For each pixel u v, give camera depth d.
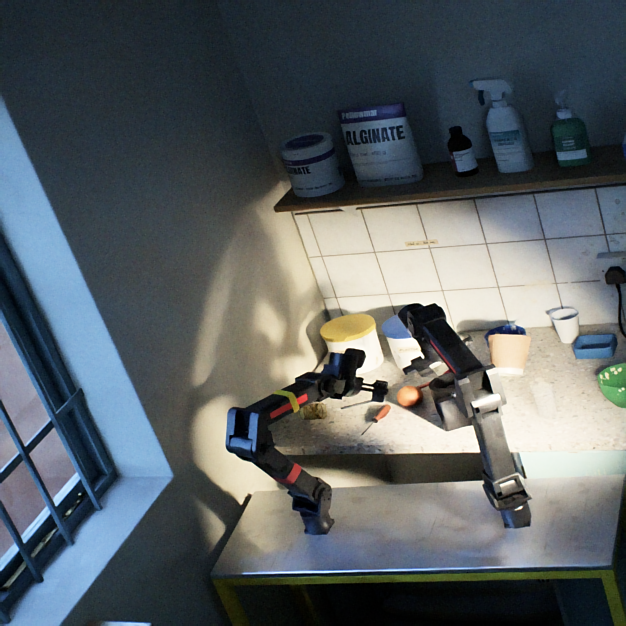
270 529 3.231
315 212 3.731
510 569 2.893
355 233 3.726
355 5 3.355
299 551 3.122
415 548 3.029
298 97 3.552
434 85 3.416
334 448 3.406
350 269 3.800
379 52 3.409
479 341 3.729
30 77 2.731
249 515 3.308
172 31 3.254
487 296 3.715
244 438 2.954
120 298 2.966
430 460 4.101
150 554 2.998
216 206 3.386
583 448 3.171
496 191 3.298
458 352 2.870
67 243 2.809
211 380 3.299
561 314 3.618
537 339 3.663
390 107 3.370
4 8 2.672
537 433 3.236
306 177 3.484
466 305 3.753
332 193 3.508
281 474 3.028
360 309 3.870
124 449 3.111
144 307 3.051
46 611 2.740
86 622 2.766
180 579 3.103
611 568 2.824
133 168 3.053
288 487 3.102
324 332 3.704
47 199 2.757
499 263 3.643
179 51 3.277
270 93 3.570
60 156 2.804
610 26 3.193
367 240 3.727
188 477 3.168
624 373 3.293
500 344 3.454
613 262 3.498
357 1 3.348
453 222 3.612
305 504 3.180
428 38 3.348
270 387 3.577
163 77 3.201
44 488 2.869
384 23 3.360
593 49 3.238
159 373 3.088
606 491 3.057
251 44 3.504
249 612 3.384
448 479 4.123
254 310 3.528
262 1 3.425
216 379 3.322
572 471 3.223
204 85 3.377
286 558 3.108
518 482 2.975
